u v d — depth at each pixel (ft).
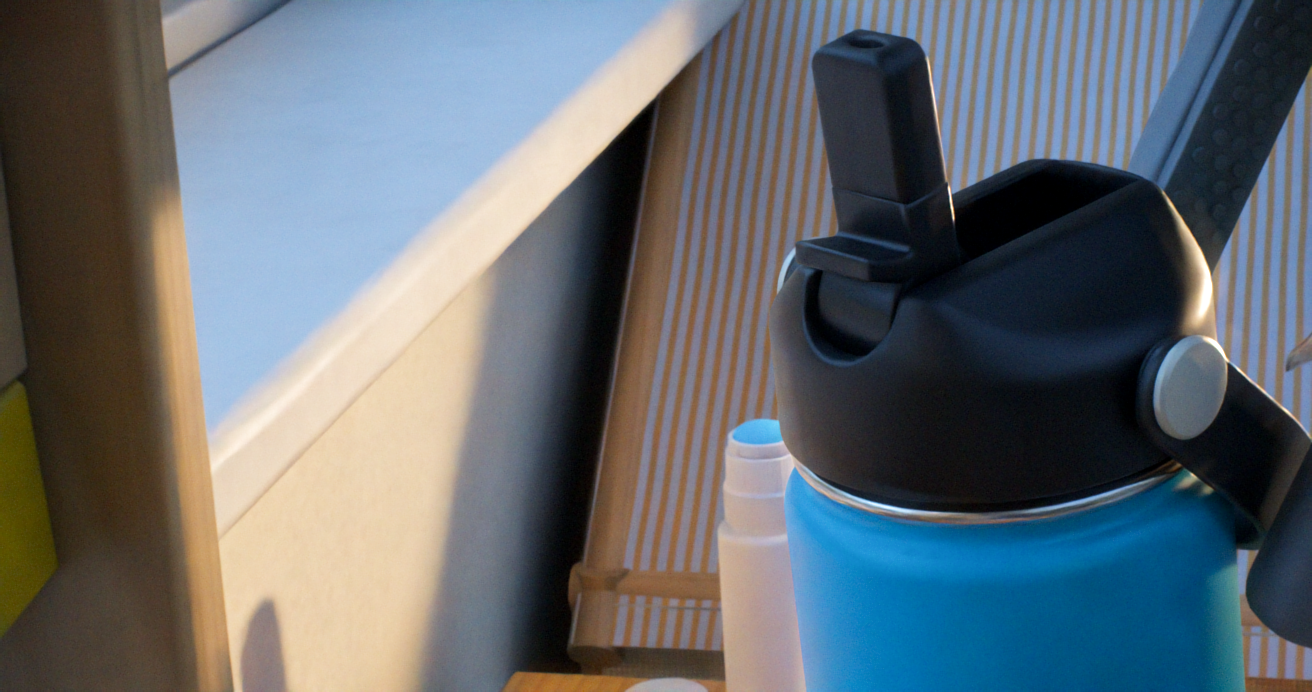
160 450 1.140
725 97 4.311
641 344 4.138
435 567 3.725
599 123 3.639
